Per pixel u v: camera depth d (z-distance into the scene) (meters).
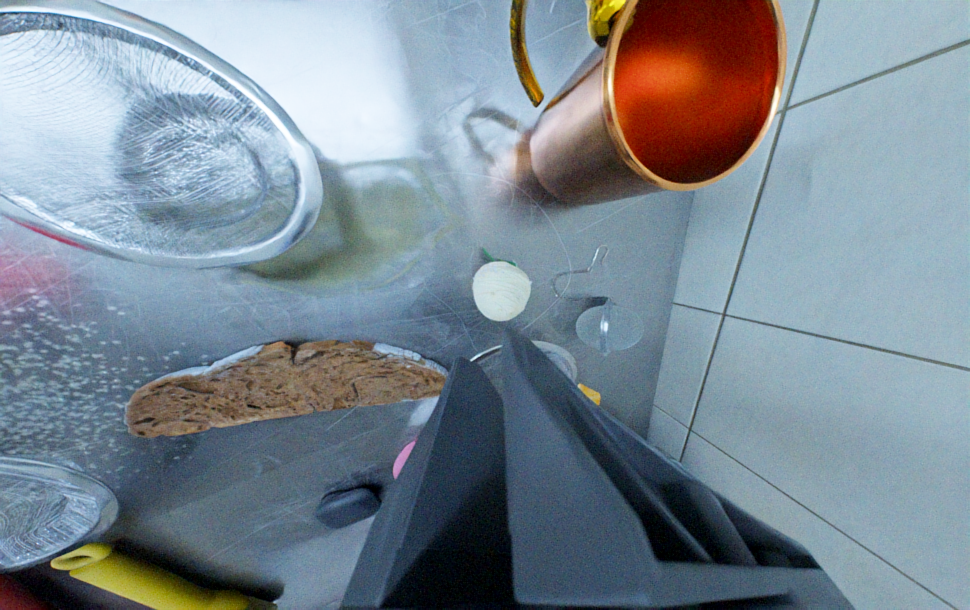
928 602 0.172
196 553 0.210
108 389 0.150
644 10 0.098
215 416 0.161
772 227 0.202
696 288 0.271
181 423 0.156
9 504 0.152
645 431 0.354
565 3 0.146
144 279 0.136
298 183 0.118
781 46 0.102
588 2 0.088
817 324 0.191
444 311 0.195
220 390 0.159
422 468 0.071
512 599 0.064
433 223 0.169
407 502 0.064
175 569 0.210
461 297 0.195
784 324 0.209
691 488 0.071
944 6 0.123
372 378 0.185
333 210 0.150
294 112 0.129
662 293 0.260
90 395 0.148
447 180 0.162
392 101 0.139
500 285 0.156
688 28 0.109
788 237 0.194
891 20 0.136
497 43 0.144
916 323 0.151
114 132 0.109
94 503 0.144
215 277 0.145
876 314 0.164
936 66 0.128
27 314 0.128
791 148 0.182
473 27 0.138
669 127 0.153
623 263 0.230
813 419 0.206
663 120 0.153
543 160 0.146
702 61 0.120
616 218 0.210
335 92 0.131
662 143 0.160
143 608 0.215
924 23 0.129
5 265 0.120
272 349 0.156
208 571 0.221
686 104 0.139
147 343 0.147
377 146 0.145
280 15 0.116
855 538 0.199
